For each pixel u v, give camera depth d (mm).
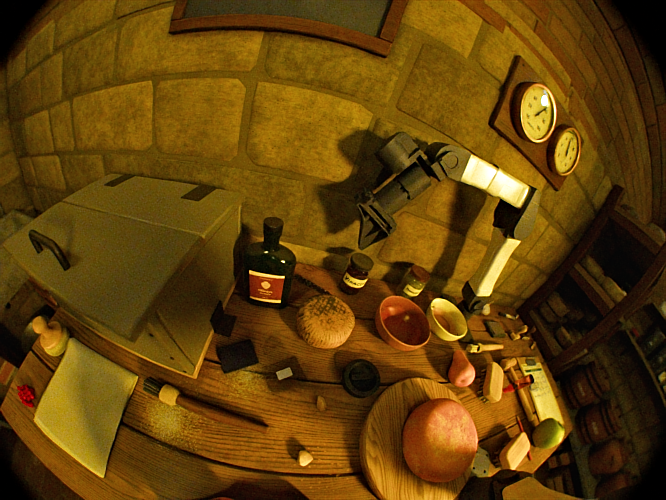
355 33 214
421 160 325
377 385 331
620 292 270
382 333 407
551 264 570
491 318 629
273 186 432
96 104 218
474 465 211
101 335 215
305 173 414
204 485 138
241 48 233
